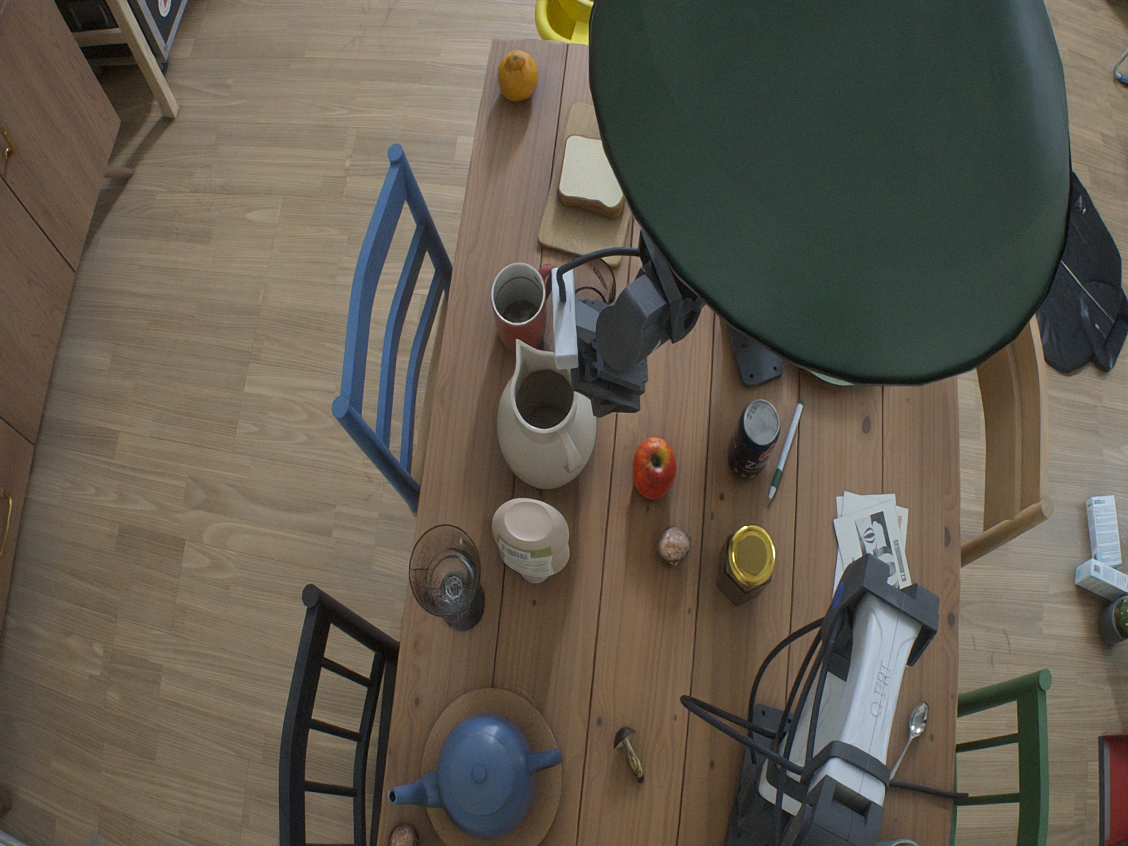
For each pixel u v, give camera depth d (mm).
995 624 1933
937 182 423
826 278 456
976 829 1800
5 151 1640
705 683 1193
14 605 1989
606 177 1374
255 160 2326
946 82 402
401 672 1206
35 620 1978
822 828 700
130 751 1890
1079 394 2087
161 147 2357
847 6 400
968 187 426
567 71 1472
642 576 1236
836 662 906
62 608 1987
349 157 2315
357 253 2233
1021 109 421
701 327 1337
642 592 1230
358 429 1260
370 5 2465
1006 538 1252
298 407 2122
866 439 1283
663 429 1294
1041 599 1943
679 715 1182
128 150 2362
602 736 1177
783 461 1268
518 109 1452
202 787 1870
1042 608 1937
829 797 714
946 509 1249
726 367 1318
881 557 1230
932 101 406
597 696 1192
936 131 412
